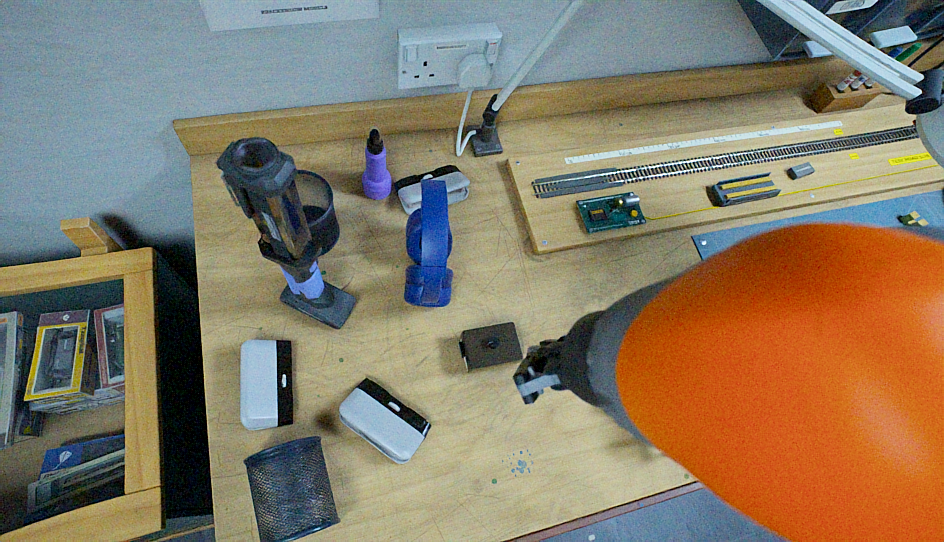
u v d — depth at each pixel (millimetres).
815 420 159
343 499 642
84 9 578
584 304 800
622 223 838
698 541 1500
